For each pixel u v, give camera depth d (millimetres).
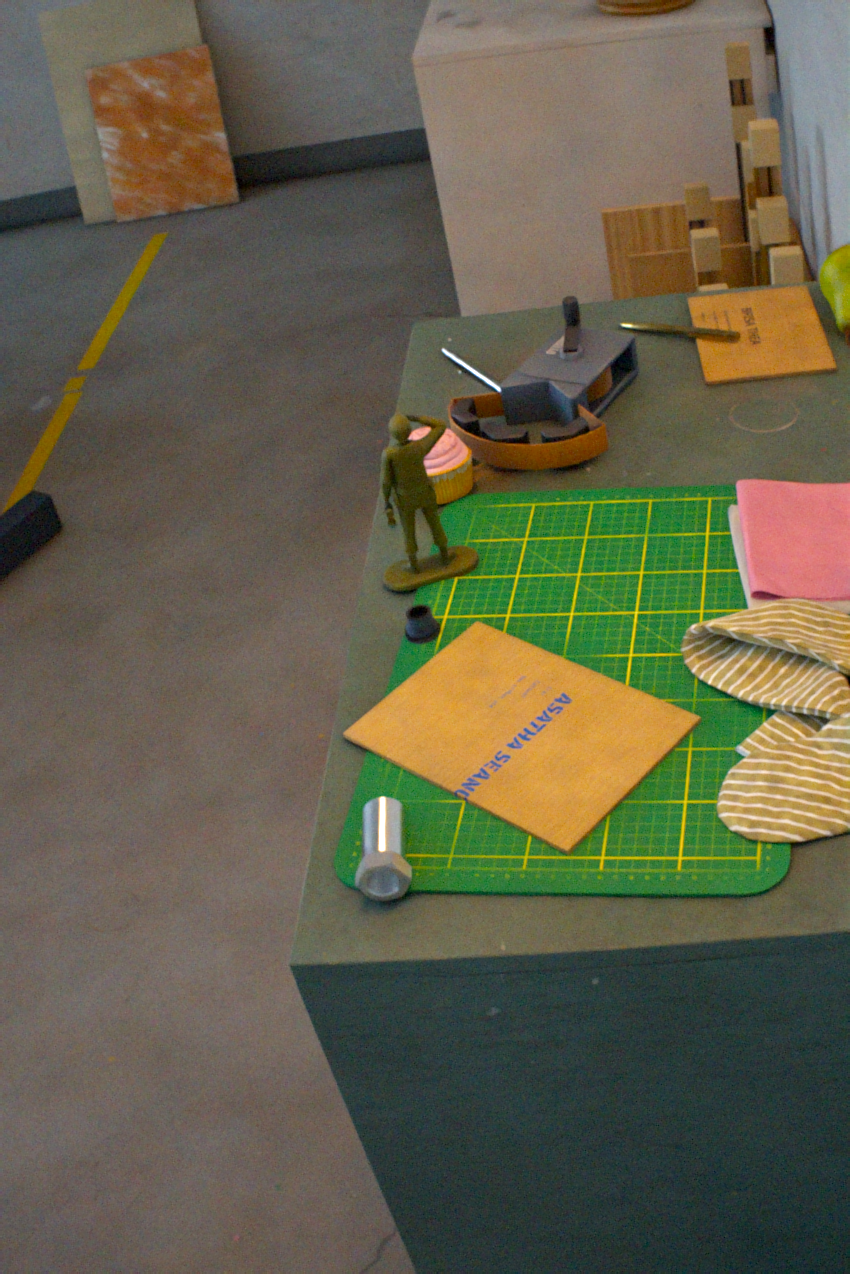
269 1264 1730
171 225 4419
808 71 1930
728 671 1058
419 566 1221
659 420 1361
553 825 982
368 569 1256
